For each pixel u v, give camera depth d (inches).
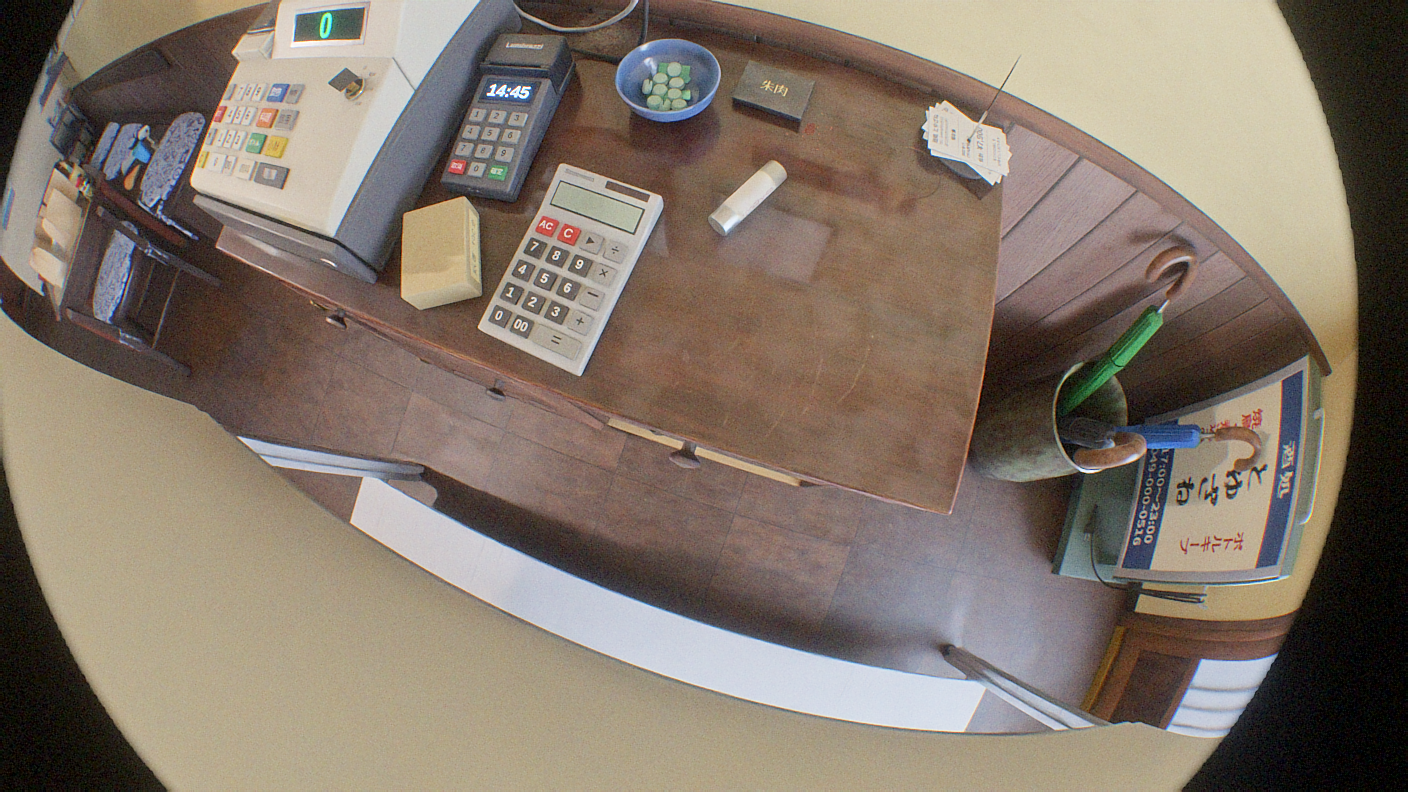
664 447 53.30
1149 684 31.09
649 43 20.81
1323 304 11.57
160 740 2.38
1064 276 30.90
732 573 49.61
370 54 16.91
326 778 5.71
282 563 14.32
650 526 51.32
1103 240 25.41
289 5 16.66
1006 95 19.81
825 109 21.64
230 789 3.07
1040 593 45.73
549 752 11.18
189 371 58.84
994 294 19.10
